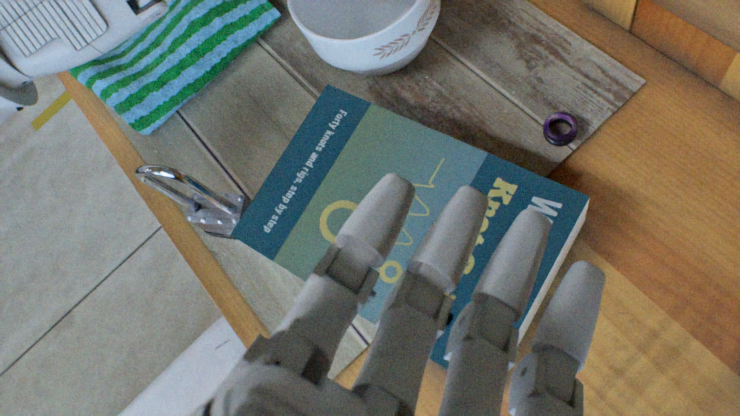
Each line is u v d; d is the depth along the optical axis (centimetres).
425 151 39.6
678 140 40.9
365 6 51.4
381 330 12.7
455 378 12.7
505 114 45.0
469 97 46.5
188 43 52.7
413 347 12.3
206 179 51.1
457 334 14.3
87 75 53.7
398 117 41.1
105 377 136.7
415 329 12.7
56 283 150.4
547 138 42.8
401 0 50.4
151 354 135.3
